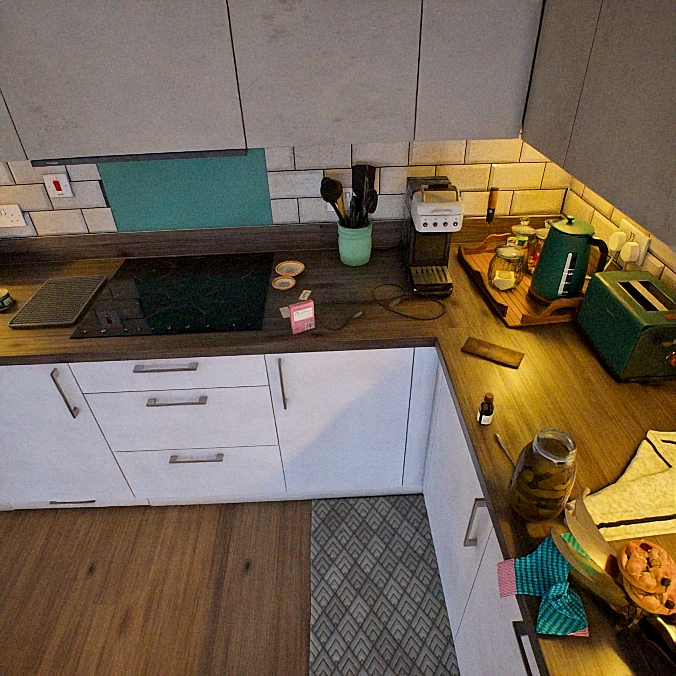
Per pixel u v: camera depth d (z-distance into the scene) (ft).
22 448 5.290
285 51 3.630
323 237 5.920
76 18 3.427
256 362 4.642
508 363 4.065
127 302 5.076
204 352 4.445
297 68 3.706
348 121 3.966
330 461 5.622
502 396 3.773
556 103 3.414
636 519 2.796
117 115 3.856
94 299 5.174
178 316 4.823
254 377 4.761
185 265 5.735
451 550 4.482
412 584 5.453
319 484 5.892
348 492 6.377
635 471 3.072
